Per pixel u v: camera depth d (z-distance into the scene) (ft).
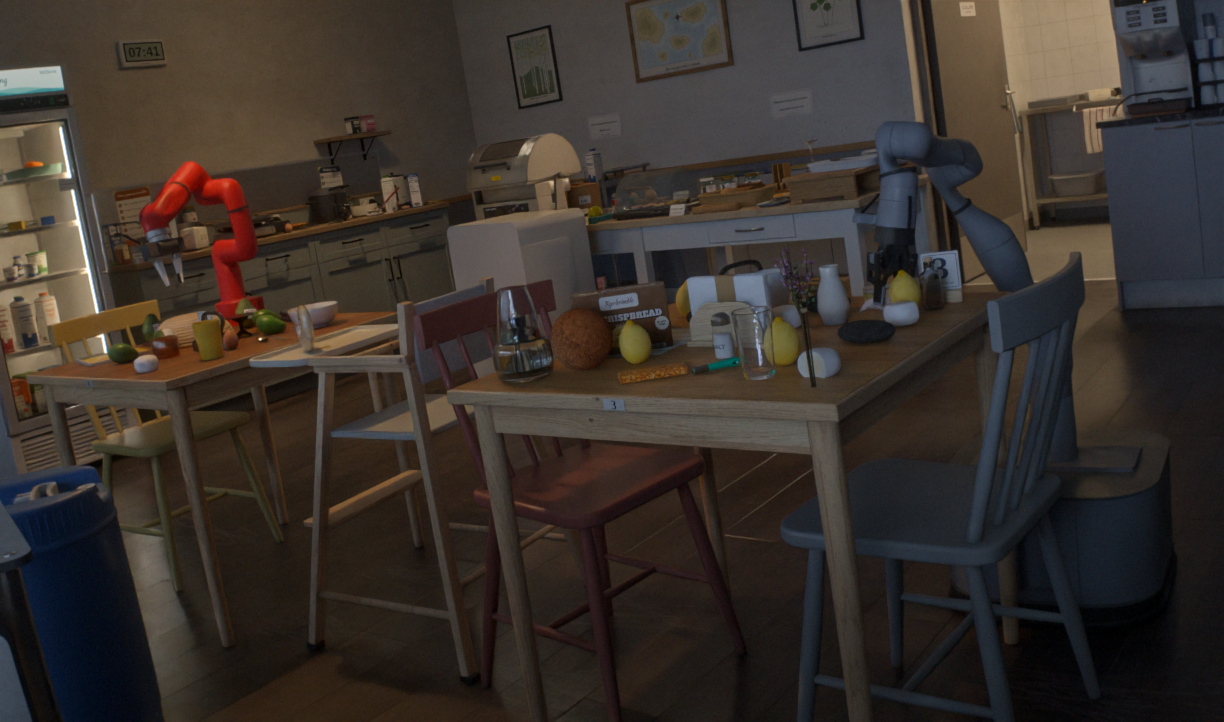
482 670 7.996
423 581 10.259
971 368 14.627
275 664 8.957
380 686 8.296
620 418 6.159
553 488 7.572
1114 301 17.128
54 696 3.348
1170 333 14.621
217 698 8.477
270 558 11.563
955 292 7.001
